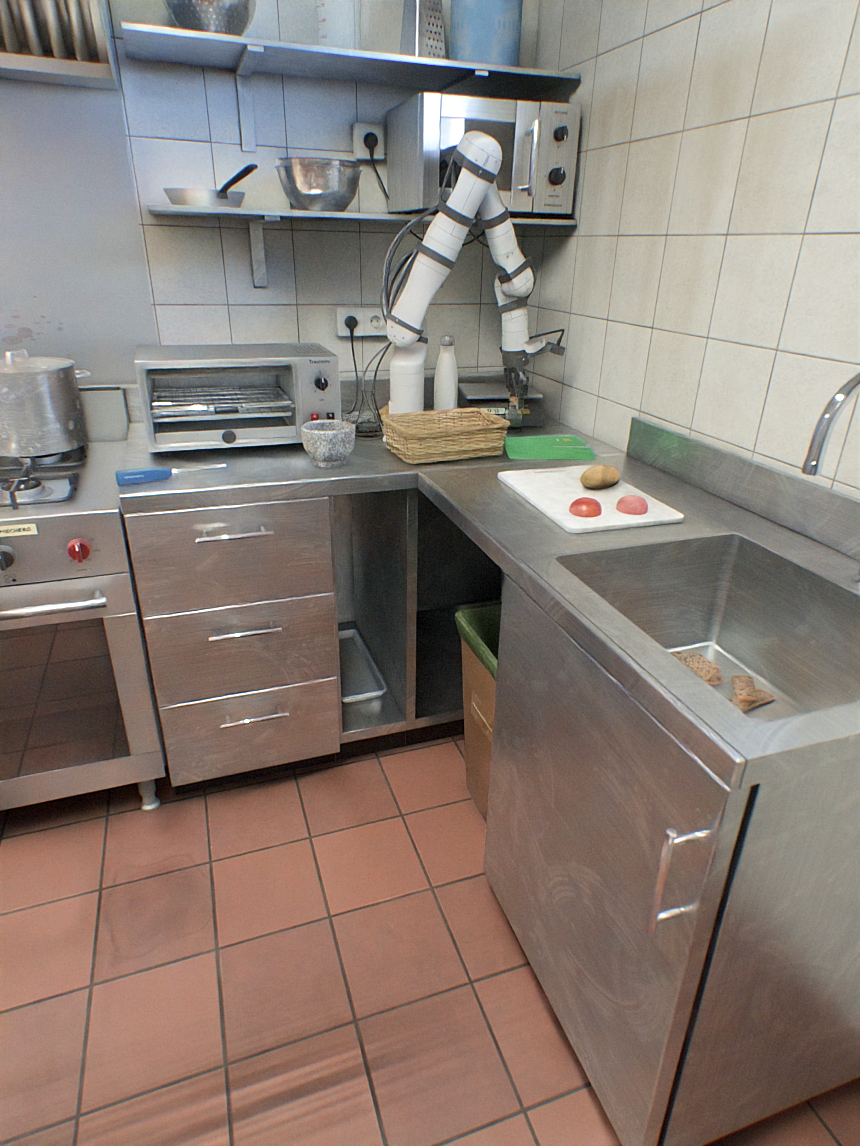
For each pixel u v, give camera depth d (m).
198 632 1.675
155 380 1.887
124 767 1.760
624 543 1.307
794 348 1.346
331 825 1.858
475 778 1.888
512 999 1.445
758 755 0.767
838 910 0.968
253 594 1.682
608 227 1.850
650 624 1.398
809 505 1.336
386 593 2.083
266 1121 1.242
